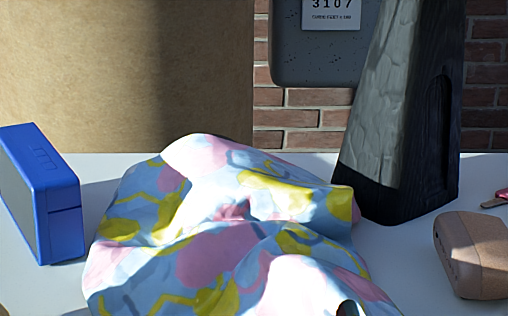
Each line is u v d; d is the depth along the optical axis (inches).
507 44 91.07
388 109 27.95
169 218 27.25
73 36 56.50
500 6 89.43
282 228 24.28
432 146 29.04
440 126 29.08
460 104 29.26
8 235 27.73
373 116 28.42
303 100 93.01
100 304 23.36
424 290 24.87
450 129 29.17
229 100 63.32
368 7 77.03
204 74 60.36
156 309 23.15
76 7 55.68
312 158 33.94
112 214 27.38
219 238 24.21
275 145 95.08
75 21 56.06
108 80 57.63
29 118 60.27
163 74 58.45
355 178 29.27
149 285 23.37
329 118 94.00
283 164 28.41
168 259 23.61
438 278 25.50
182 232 26.11
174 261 23.58
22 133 28.52
